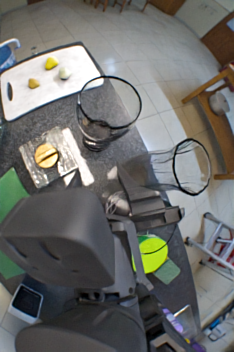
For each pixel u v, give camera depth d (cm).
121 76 123.9
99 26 118.2
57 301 28.1
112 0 124.8
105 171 32.0
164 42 143.3
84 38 113.8
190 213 141.5
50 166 24.7
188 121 142.7
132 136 33.6
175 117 137.9
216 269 122.1
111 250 5.6
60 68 26.0
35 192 28.2
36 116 28.2
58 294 28.4
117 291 7.8
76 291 8.4
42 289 27.4
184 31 165.0
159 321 16.6
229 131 132.9
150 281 34.8
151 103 131.1
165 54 141.1
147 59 132.8
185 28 169.2
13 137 26.9
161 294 36.0
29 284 26.6
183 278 38.1
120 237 10.9
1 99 25.4
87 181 31.0
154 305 20.5
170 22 157.0
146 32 136.3
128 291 8.2
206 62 168.1
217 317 57.6
